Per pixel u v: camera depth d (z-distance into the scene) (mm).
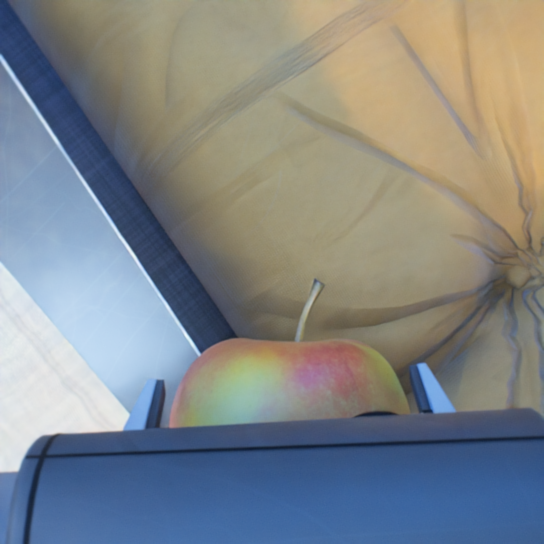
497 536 137
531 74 704
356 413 260
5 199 415
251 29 689
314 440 149
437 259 697
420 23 702
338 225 678
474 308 744
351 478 142
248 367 265
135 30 693
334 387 261
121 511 141
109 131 760
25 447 408
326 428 152
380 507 139
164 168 719
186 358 417
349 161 682
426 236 695
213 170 690
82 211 417
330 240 678
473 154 717
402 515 138
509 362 701
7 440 407
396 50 694
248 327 740
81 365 412
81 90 760
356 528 138
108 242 417
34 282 413
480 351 726
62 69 773
